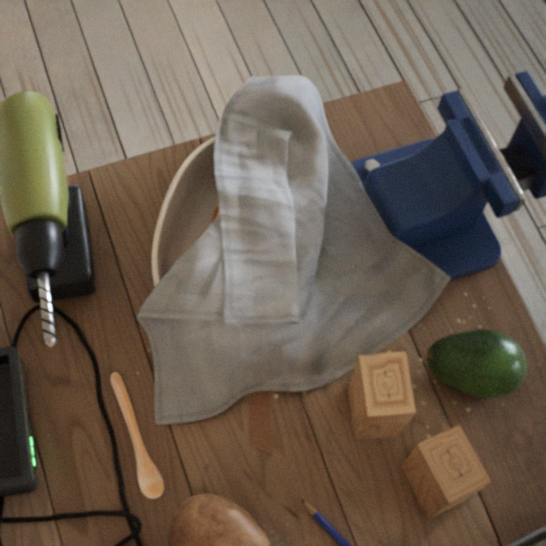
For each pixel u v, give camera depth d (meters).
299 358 0.903
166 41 2.282
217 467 0.890
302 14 2.292
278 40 2.258
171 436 0.909
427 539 0.840
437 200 0.922
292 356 0.901
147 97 2.207
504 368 0.845
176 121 2.168
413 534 0.843
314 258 0.920
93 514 0.873
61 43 2.306
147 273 0.994
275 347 0.895
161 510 0.875
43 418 0.927
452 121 0.907
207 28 2.292
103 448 0.908
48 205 0.801
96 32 2.314
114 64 2.261
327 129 1.054
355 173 1.005
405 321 0.942
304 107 0.983
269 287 0.899
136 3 2.349
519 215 1.984
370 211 0.978
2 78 2.268
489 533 0.836
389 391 0.825
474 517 0.845
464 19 2.250
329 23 2.272
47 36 2.320
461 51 2.204
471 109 0.912
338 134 1.057
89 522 0.875
